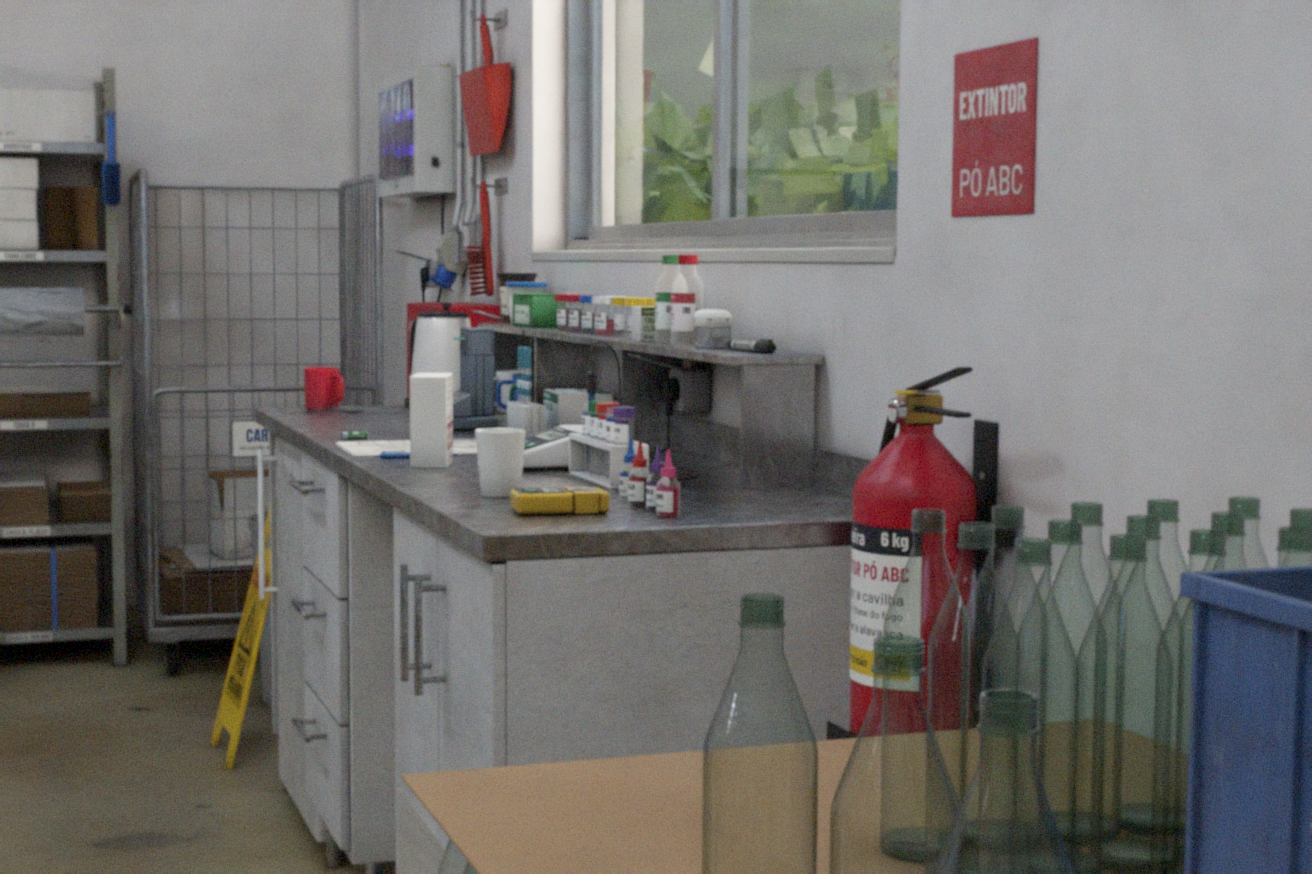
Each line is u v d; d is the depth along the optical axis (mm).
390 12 5975
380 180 5623
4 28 6139
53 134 5769
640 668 2501
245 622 4909
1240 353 1967
